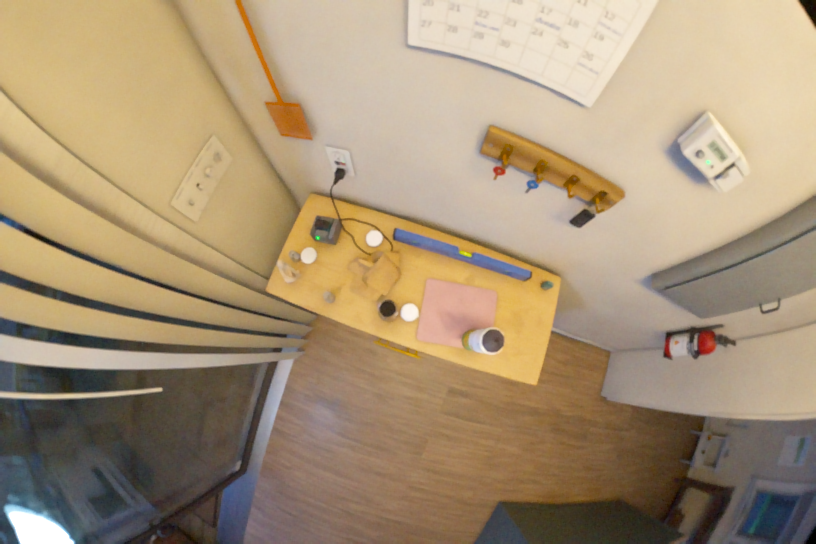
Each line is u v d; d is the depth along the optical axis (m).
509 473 1.379
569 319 1.255
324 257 0.842
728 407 0.411
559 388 1.512
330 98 0.454
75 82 0.112
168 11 0.195
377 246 0.848
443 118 0.428
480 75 0.312
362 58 0.342
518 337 0.774
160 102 0.319
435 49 0.293
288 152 0.702
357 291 0.811
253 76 0.416
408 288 0.816
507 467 1.392
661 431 1.330
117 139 0.263
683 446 1.236
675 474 1.157
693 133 0.169
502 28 0.217
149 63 0.240
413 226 0.863
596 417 1.437
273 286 0.822
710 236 0.296
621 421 1.407
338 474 1.405
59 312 0.190
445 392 1.536
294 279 0.775
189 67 0.337
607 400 1.463
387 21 0.263
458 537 1.255
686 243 0.366
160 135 0.362
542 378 1.535
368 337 1.623
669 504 1.047
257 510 1.299
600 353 1.554
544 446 1.414
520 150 0.407
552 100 0.296
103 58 0.139
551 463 1.376
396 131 0.504
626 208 0.409
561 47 0.204
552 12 0.164
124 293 0.353
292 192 0.982
